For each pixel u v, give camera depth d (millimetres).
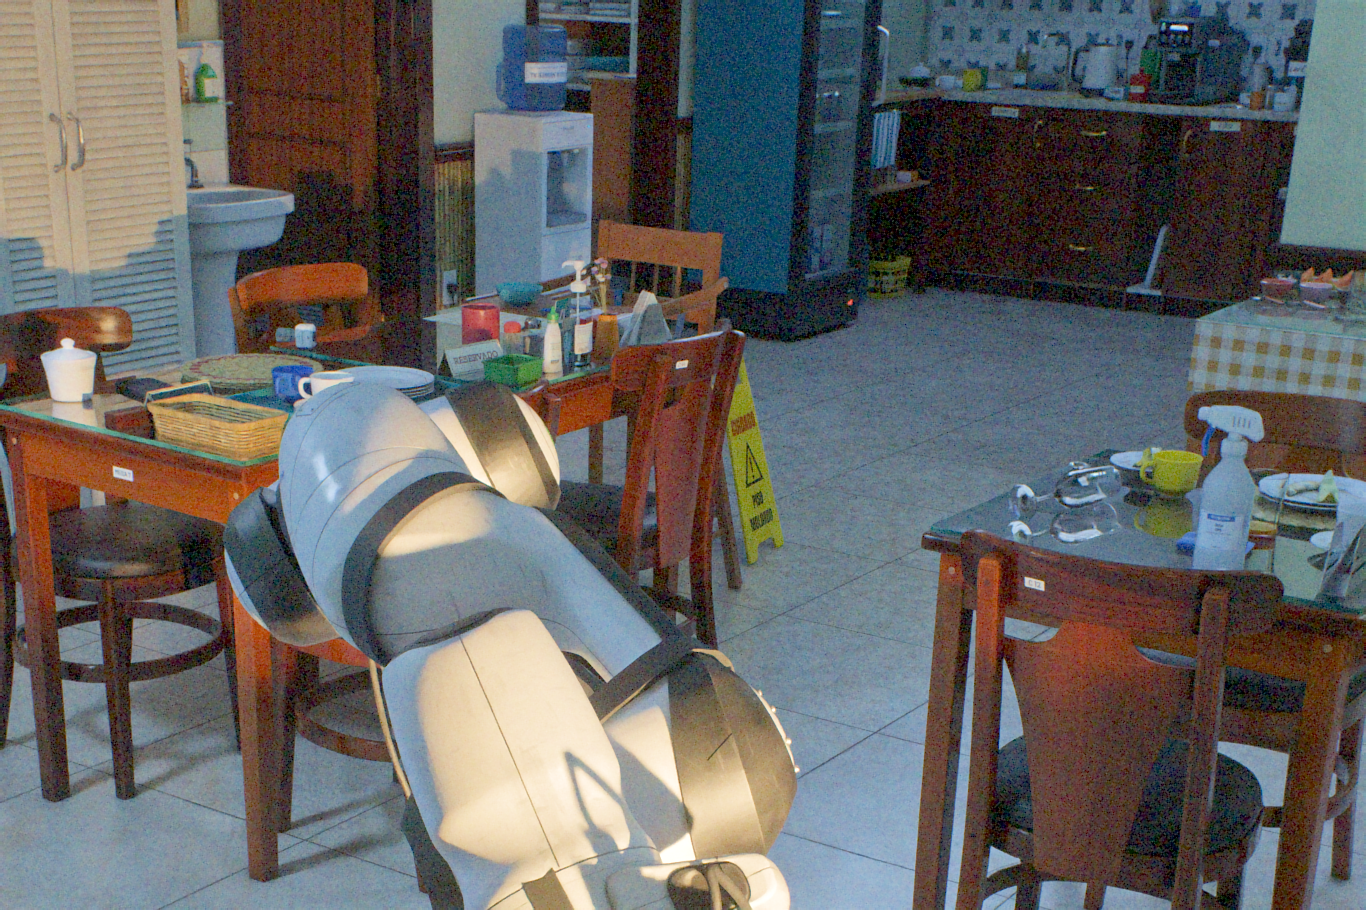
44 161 5525
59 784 4156
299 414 1195
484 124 7575
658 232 5325
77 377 3872
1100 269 9696
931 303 9835
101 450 3758
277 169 7794
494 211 7663
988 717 2950
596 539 4286
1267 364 4992
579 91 11596
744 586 5619
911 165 10098
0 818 4083
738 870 849
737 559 5569
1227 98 9496
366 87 7461
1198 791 2849
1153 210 9709
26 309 5584
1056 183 9696
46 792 4164
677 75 8687
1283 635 2977
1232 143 9205
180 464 3599
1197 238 9410
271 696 3730
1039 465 6942
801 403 7760
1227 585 2724
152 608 4507
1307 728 2992
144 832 4036
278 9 7568
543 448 1289
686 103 8816
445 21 7460
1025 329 9250
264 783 3772
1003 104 9730
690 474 4343
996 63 10210
